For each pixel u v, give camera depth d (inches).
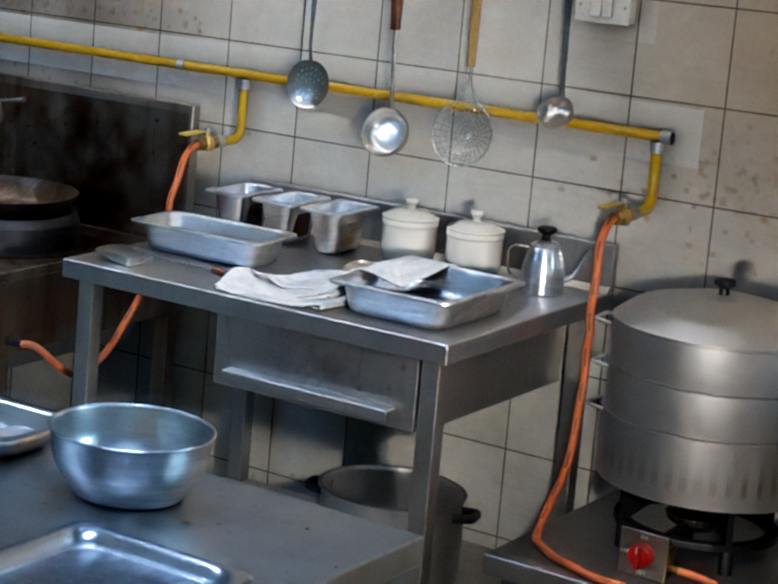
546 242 173.83
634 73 175.68
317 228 184.18
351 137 193.01
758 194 170.28
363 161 192.49
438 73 186.88
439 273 170.81
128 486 107.53
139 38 206.60
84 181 207.75
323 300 164.18
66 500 110.08
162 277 172.13
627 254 177.69
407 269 169.81
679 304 155.85
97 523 106.88
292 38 195.81
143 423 115.04
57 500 110.00
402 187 190.28
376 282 167.89
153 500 108.43
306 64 191.48
